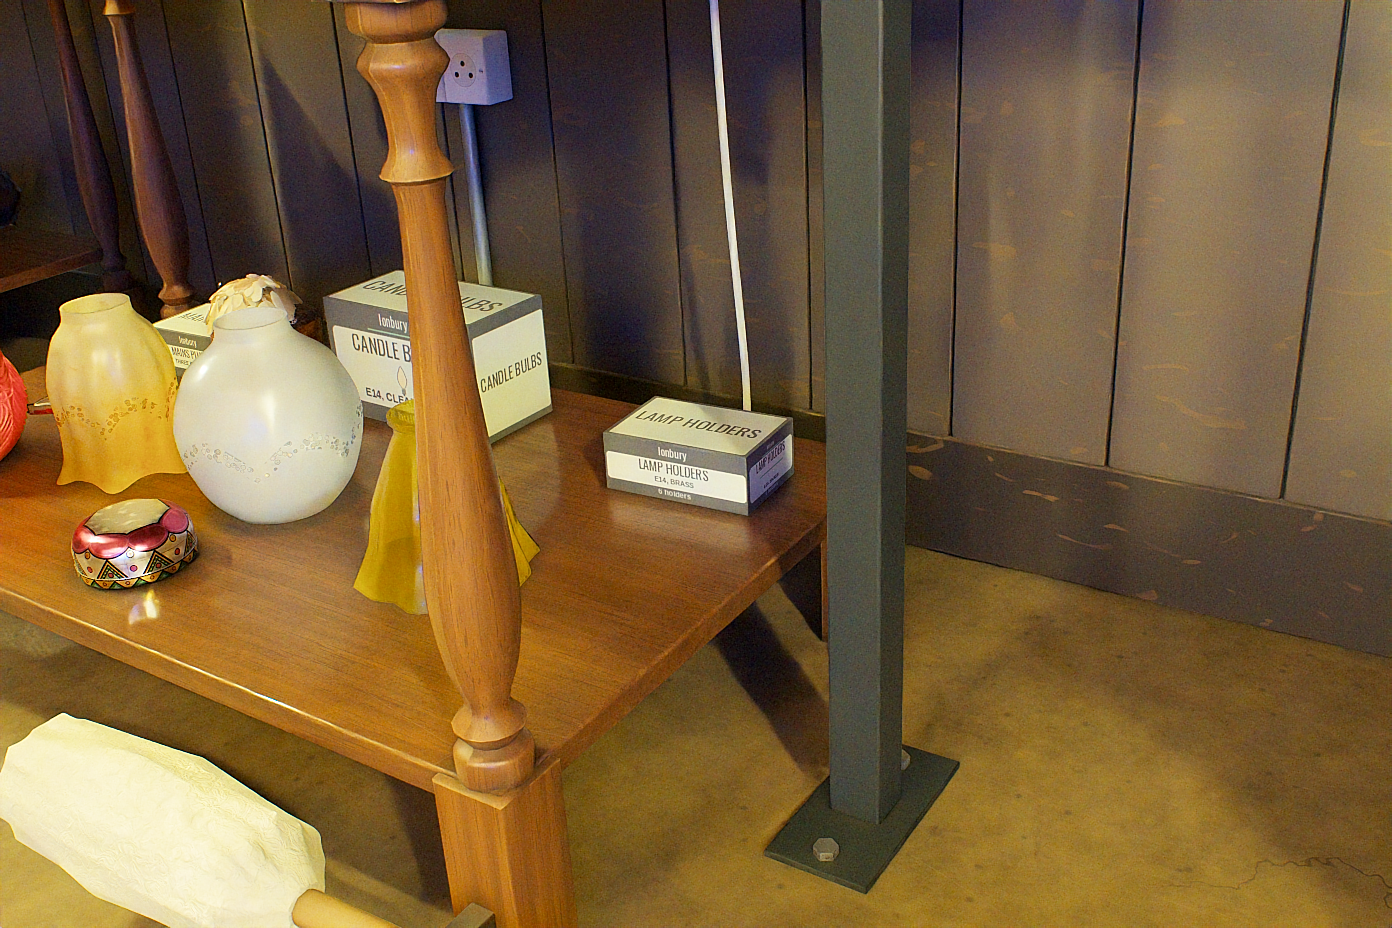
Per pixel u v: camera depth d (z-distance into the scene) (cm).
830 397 87.5
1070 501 126.4
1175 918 90.1
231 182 175.2
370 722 85.5
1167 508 121.4
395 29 61.7
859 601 92.3
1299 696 111.6
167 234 155.5
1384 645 115.2
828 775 104.8
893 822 99.5
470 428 70.7
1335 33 100.7
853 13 77.0
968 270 124.0
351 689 88.9
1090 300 118.7
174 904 80.8
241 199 175.3
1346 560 114.3
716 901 94.0
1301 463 113.9
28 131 195.5
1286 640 119.1
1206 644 119.2
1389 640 114.8
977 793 102.8
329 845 101.3
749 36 127.2
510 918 81.2
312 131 163.6
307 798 106.5
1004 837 98.2
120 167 186.8
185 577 103.9
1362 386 109.0
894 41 77.9
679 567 101.3
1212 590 121.9
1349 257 105.9
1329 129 103.5
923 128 121.3
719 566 101.2
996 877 94.6
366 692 88.5
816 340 135.7
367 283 131.6
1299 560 116.5
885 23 76.6
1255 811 99.2
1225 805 100.0
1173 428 118.9
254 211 174.8
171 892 80.9
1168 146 110.3
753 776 106.1
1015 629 123.1
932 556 136.1
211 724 116.2
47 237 190.2
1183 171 110.4
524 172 148.0
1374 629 115.2
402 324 123.2
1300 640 119.0
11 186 187.4
